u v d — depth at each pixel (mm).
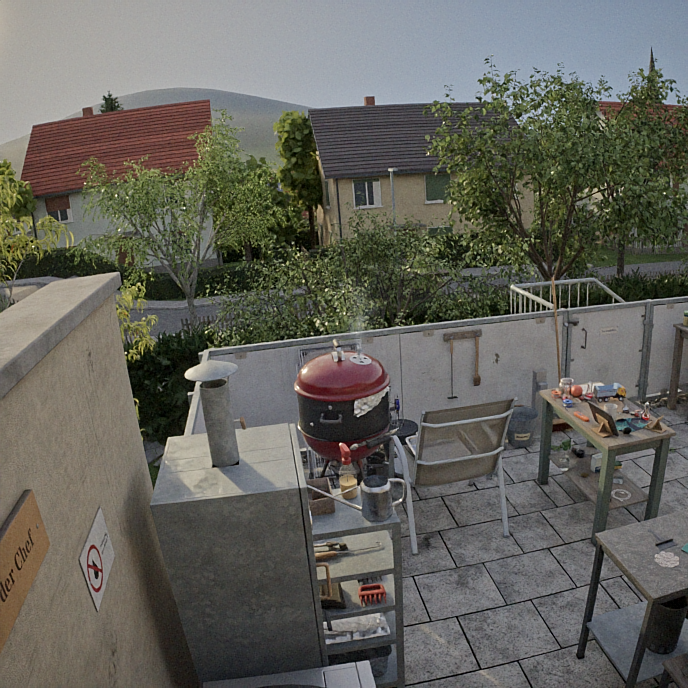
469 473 3531
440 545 3589
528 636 2760
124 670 1300
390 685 2481
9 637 785
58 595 1010
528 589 3100
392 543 2219
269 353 4550
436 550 3545
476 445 3417
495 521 3769
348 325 8213
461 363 4805
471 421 3175
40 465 1037
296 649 1708
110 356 1648
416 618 2991
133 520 1653
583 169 10161
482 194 14224
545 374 4684
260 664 1710
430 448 3362
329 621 1787
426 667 2652
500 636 2789
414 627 2927
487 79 11704
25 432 989
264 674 1726
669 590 1944
